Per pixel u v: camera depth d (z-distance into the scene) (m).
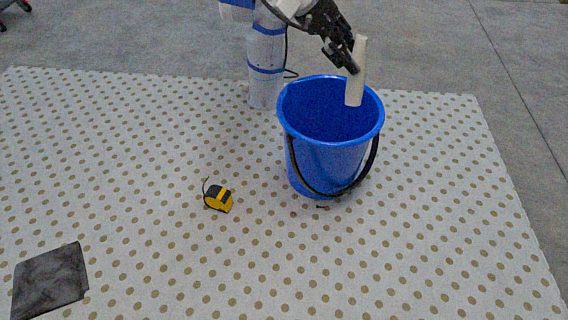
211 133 1.143
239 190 0.988
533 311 0.768
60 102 1.250
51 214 0.936
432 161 1.060
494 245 0.873
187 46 3.054
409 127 1.160
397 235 0.892
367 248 0.868
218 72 2.793
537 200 1.962
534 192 1.999
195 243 0.878
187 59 2.918
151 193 0.982
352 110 0.951
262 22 0.990
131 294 0.794
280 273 0.826
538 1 3.620
